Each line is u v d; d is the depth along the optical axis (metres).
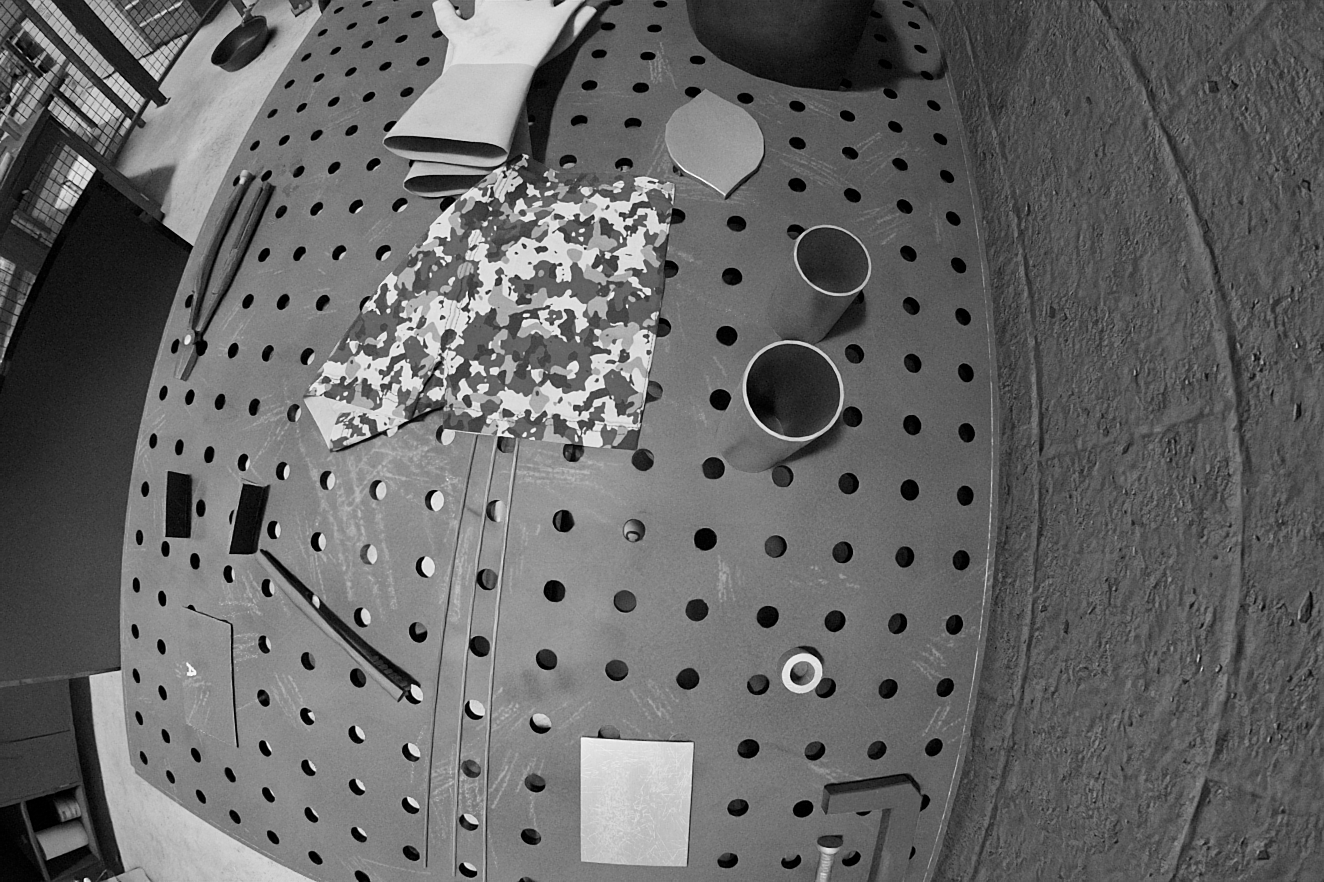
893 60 0.464
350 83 0.461
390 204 0.425
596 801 0.331
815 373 0.282
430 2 0.487
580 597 0.363
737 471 0.380
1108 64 0.255
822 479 0.379
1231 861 0.095
